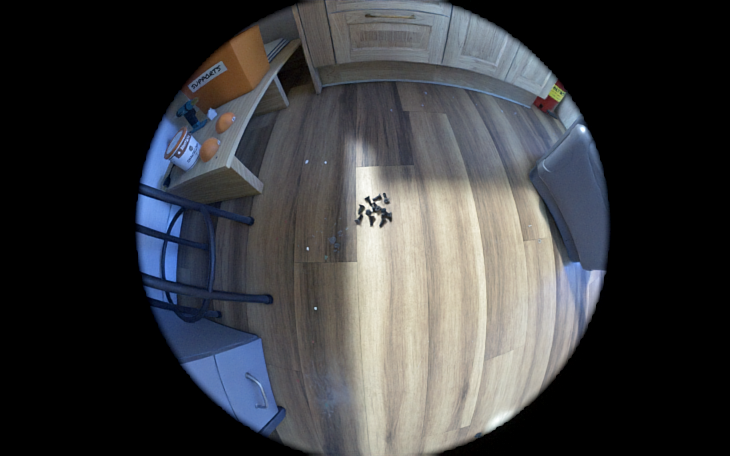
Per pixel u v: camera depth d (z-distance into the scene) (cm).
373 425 34.4
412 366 41.0
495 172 56.2
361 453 28.7
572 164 25.5
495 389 35.1
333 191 55.7
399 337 43.8
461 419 32.5
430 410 35.4
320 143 61.3
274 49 52.5
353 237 51.7
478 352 40.6
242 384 24.6
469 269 47.9
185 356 14.2
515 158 58.1
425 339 43.2
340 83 71.9
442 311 45.2
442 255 49.4
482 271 47.5
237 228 53.8
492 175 55.9
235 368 25.2
